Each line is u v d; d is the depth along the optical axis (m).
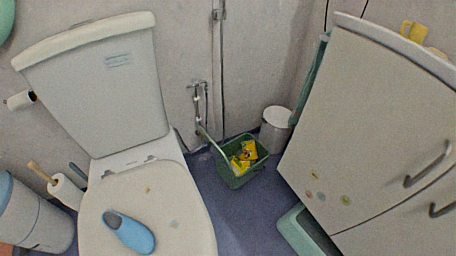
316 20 0.698
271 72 0.857
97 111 0.352
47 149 0.427
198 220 0.337
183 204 0.359
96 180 0.402
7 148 0.289
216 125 0.916
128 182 0.375
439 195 0.138
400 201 0.207
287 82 0.986
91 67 0.277
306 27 0.753
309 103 0.372
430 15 0.264
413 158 0.181
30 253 0.326
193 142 0.909
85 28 0.222
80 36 0.217
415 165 0.178
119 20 0.250
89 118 0.348
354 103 0.266
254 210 0.772
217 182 0.875
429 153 0.154
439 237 0.129
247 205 0.790
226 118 0.921
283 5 0.605
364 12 0.477
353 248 0.327
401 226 0.203
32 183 0.432
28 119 0.321
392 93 0.195
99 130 0.389
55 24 0.249
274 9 0.602
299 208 0.651
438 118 0.135
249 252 0.617
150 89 0.407
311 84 0.477
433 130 0.145
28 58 0.162
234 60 0.692
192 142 0.905
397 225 0.212
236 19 0.563
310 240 0.542
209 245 0.299
